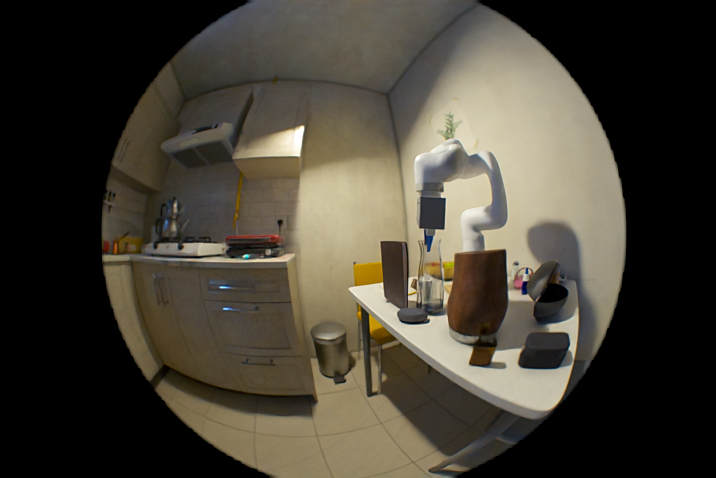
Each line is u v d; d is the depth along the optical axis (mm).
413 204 1286
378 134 1370
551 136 242
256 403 399
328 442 249
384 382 745
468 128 686
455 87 654
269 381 474
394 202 1363
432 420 352
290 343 552
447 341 237
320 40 624
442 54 590
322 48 732
